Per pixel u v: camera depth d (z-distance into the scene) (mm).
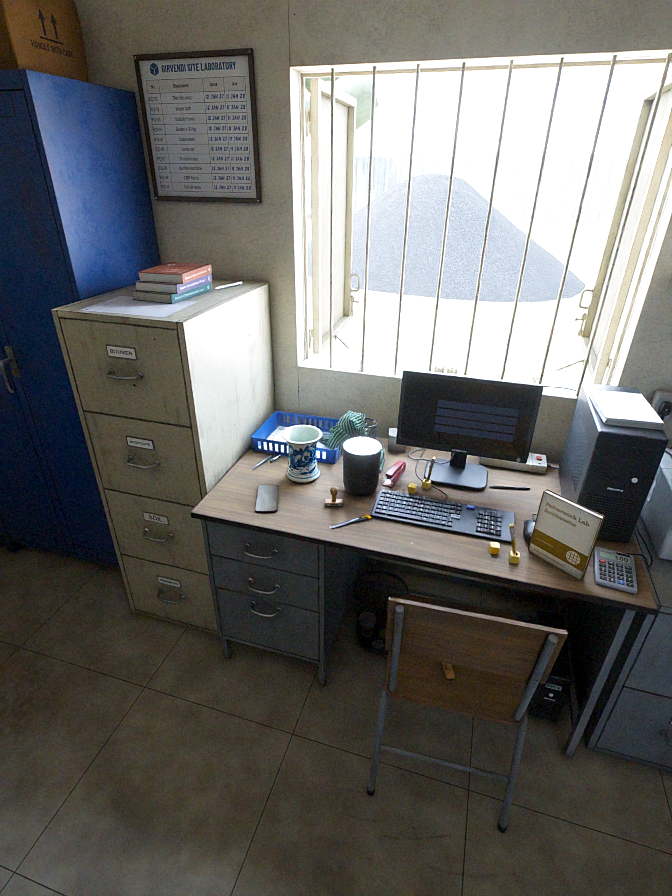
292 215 1803
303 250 1944
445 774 1625
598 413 1437
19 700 1838
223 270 1982
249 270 1950
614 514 1440
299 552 1590
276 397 2188
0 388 1989
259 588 1729
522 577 1361
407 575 2422
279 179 1758
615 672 1543
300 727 1758
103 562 2332
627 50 1341
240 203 1838
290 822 1502
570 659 1859
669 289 1568
